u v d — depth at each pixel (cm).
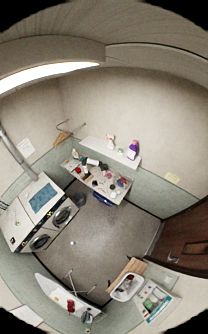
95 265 144.8
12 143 97.0
